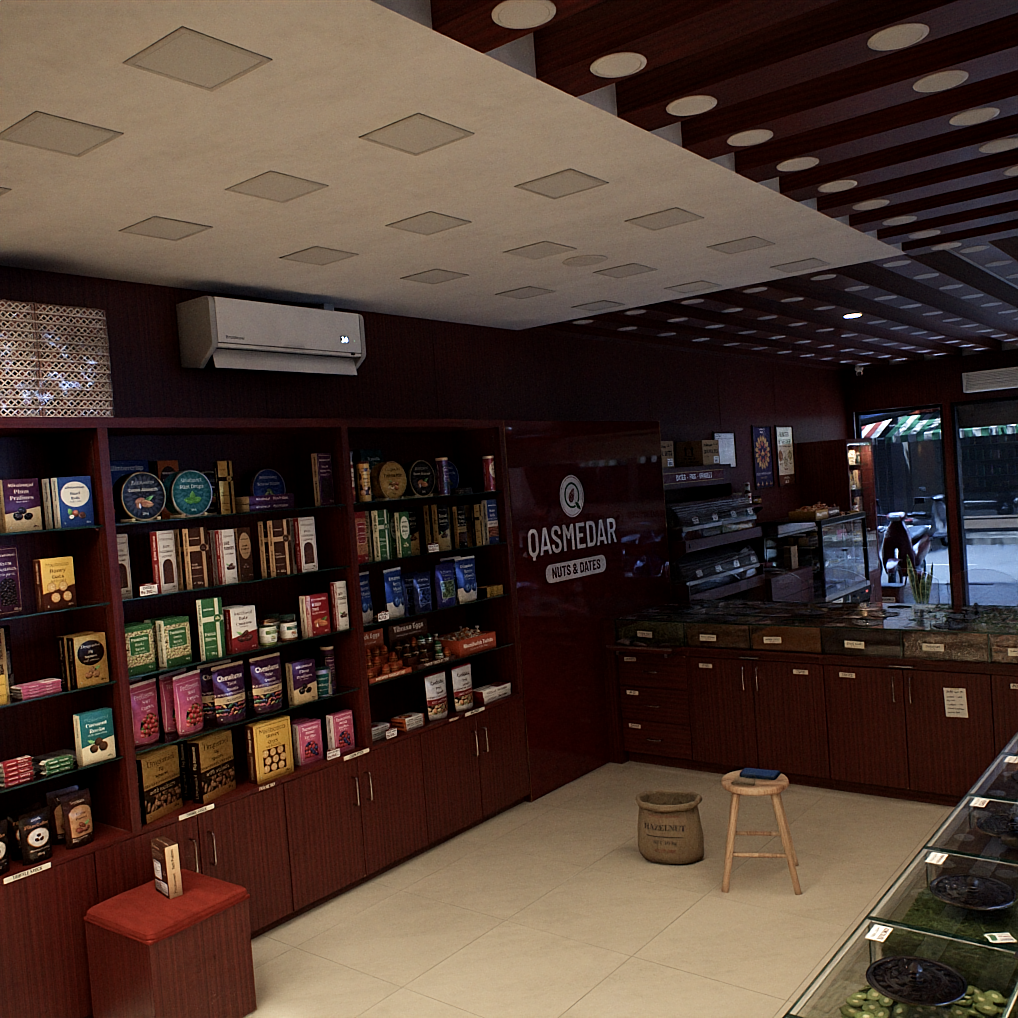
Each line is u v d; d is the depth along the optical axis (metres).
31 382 3.434
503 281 4.675
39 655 3.736
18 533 3.353
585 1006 3.376
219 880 3.563
